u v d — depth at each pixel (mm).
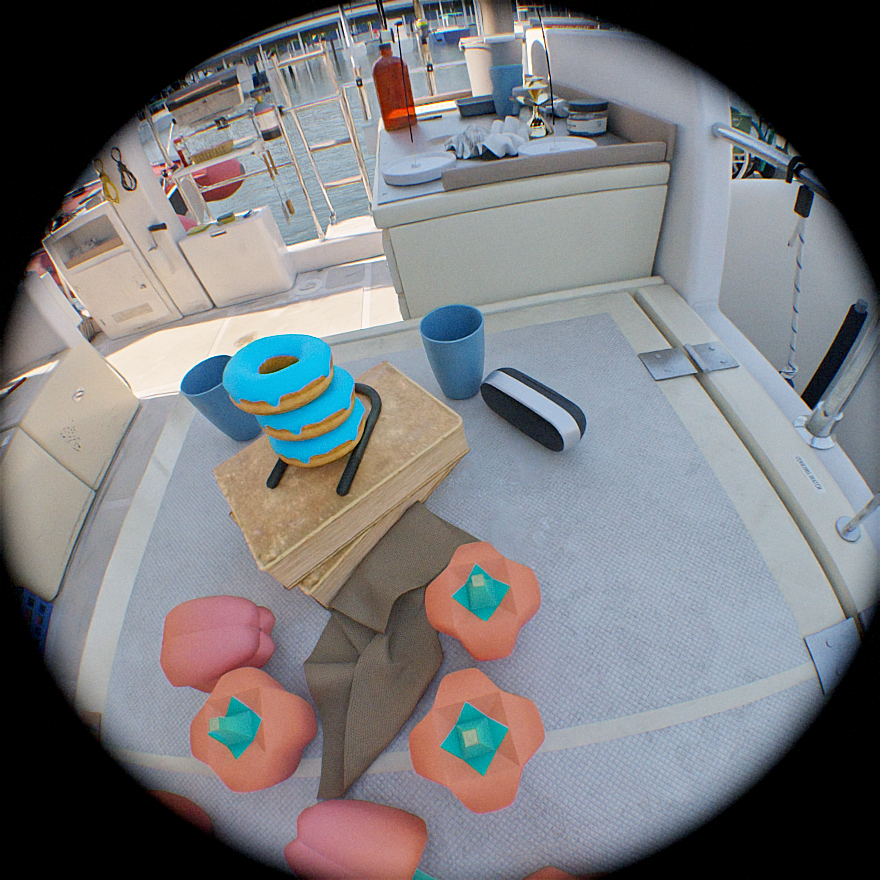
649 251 699
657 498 436
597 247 687
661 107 569
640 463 467
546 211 630
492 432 532
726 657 325
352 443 387
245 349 345
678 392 529
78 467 1429
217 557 473
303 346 353
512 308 720
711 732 291
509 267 702
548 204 621
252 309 2271
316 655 380
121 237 1917
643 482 451
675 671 327
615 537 416
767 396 502
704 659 328
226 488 406
